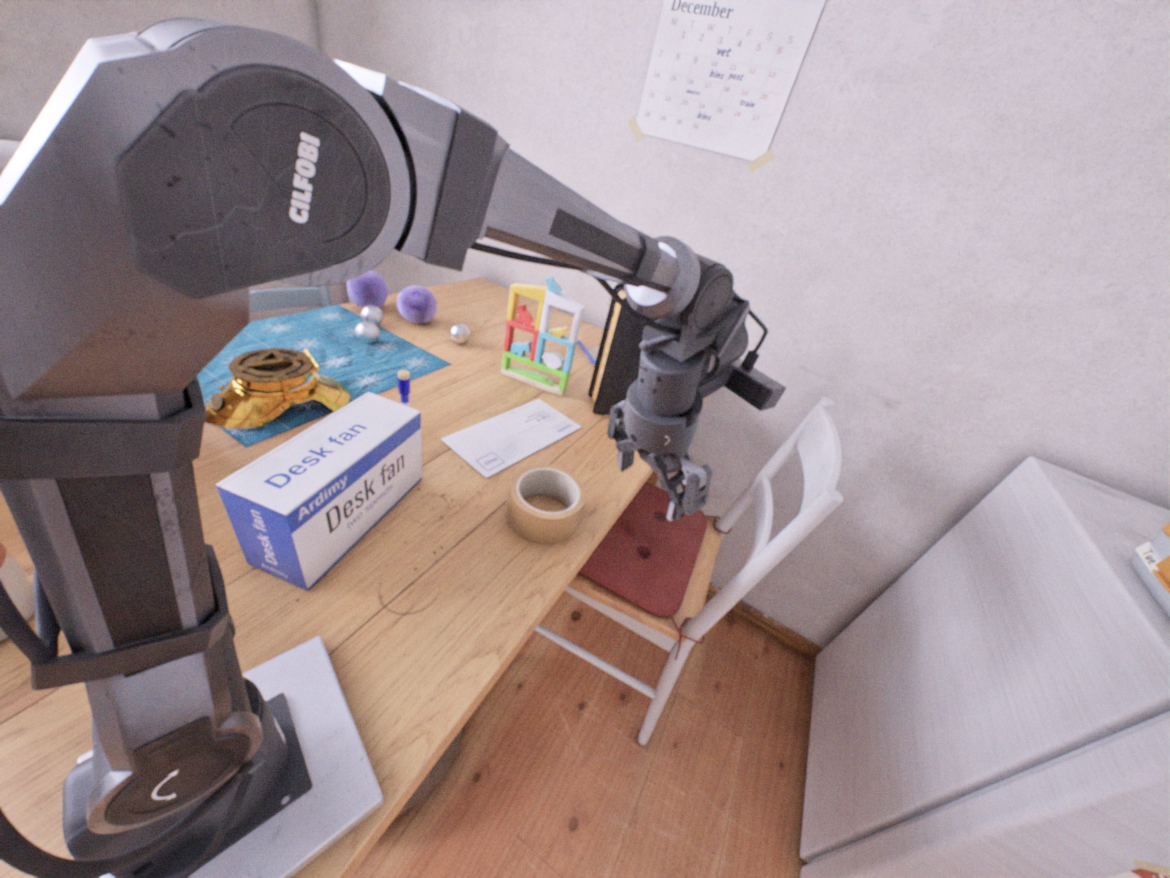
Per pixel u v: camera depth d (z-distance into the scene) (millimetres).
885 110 742
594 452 714
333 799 298
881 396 928
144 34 121
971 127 701
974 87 681
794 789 1019
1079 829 487
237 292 115
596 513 600
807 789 981
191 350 122
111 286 100
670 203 977
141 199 94
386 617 422
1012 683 620
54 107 96
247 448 560
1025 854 537
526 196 177
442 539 510
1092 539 620
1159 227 648
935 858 616
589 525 579
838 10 720
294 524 373
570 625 1234
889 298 849
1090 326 728
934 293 812
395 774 328
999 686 638
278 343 775
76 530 134
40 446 116
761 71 800
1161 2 570
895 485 990
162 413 133
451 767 915
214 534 454
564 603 1287
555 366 811
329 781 305
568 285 1198
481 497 577
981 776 597
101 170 89
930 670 793
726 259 968
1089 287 710
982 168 714
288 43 96
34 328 102
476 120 130
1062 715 534
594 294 1170
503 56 1025
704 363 388
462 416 717
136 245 97
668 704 1115
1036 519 729
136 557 150
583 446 721
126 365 116
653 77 889
